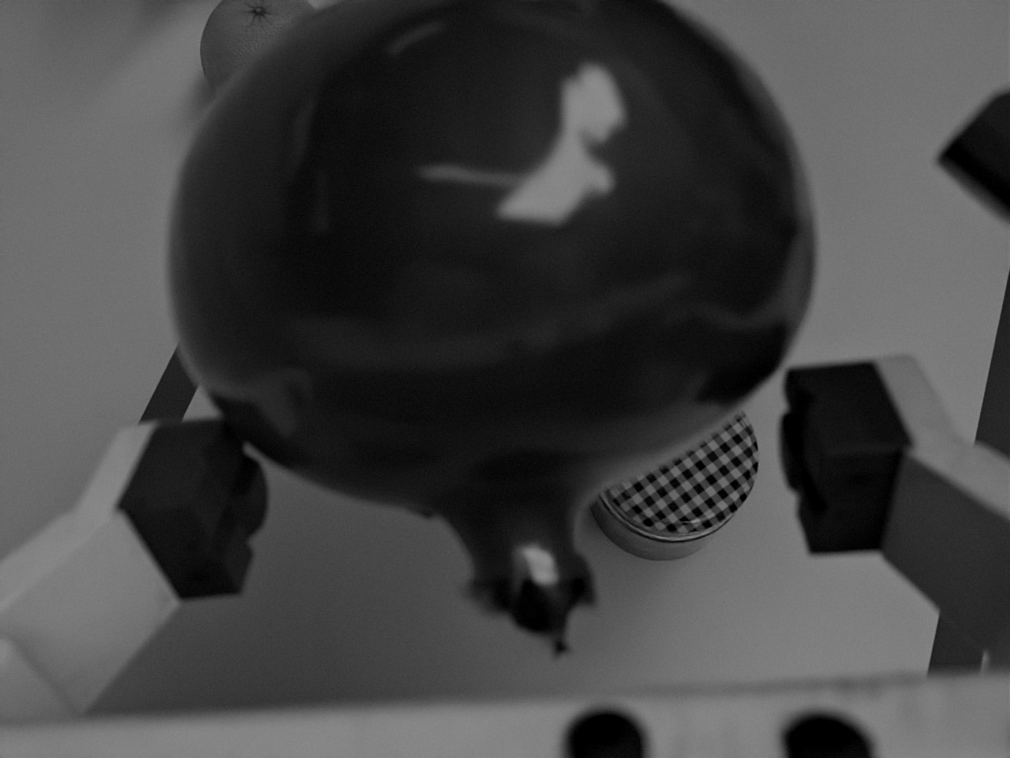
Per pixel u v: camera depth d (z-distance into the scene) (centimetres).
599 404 8.2
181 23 54.7
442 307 7.4
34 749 6.6
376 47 7.6
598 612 40.8
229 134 8.1
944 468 8.6
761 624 40.2
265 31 45.0
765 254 8.2
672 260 7.6
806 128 49.2
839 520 9.7
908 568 9.7
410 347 7.6
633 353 7.9
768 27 51.8
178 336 9.4
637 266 7.5
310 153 7.5
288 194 7.5
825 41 51.2
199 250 8.3
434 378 7.7
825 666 39.4
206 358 8.9
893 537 9.7
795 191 8.6
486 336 7.5
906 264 45.9
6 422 46.0
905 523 9.4
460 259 7.2
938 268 45.8
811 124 49.3
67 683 9.6
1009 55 50.1
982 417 42.8
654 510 33.8
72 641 9.6
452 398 7.9
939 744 5.7
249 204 7.8
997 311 44.7
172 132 51.9
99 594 9.7
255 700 40.4
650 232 7.4
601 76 7.5
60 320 47.9
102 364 46.9
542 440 8.4
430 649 40.7
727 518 33.8
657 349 8.0
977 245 46.1
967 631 9.2
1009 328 44.3
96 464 44.9
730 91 8.1
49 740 6.7
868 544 10.0
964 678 6.2
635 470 9.9
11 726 6.9
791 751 5.7
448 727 6.3
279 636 41.3
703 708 6.2
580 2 7.9
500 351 7.6
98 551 9.6
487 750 6.1
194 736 6.5
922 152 48.2
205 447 10.4
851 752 5.6
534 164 7.2
